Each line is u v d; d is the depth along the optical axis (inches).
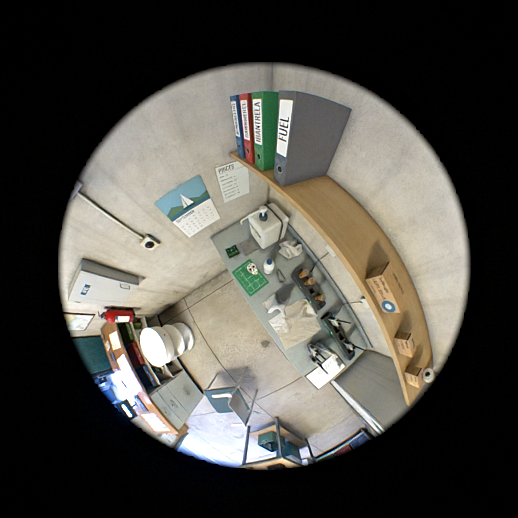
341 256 11.88
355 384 19.43
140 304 40.27
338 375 27.52
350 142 8.69
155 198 16.99
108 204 9.50
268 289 34.82
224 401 34.74
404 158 4.57
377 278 8.92
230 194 29.53
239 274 36.00
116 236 14.98
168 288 48.04
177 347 47.91
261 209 25.48
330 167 14.43
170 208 21.44
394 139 4.00
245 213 40.50
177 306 65.88
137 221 17.35
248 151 14.48
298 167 12.05
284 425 39.06
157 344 35.38
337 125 6.85
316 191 14.34
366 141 6.91
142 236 21.05
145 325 47.10
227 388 37.74
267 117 7.58
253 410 44.85
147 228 20.71
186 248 36.60
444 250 4.58
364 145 7.53
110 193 8.62
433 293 6.97
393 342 8.22
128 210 13.94
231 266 36.83
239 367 55.80
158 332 38.18
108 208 9.94
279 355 58.29
